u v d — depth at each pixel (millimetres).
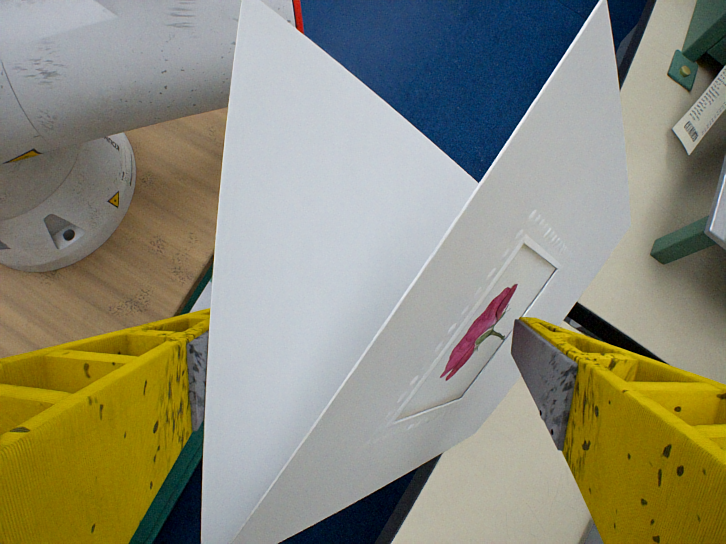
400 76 1482
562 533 403
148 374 62
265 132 93
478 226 68
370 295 128
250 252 90
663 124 517
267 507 76
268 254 94
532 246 93
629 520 52
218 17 216
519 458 414
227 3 214
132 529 57
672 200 495
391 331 68
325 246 111
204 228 387
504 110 1500
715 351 461
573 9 1647
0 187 265
